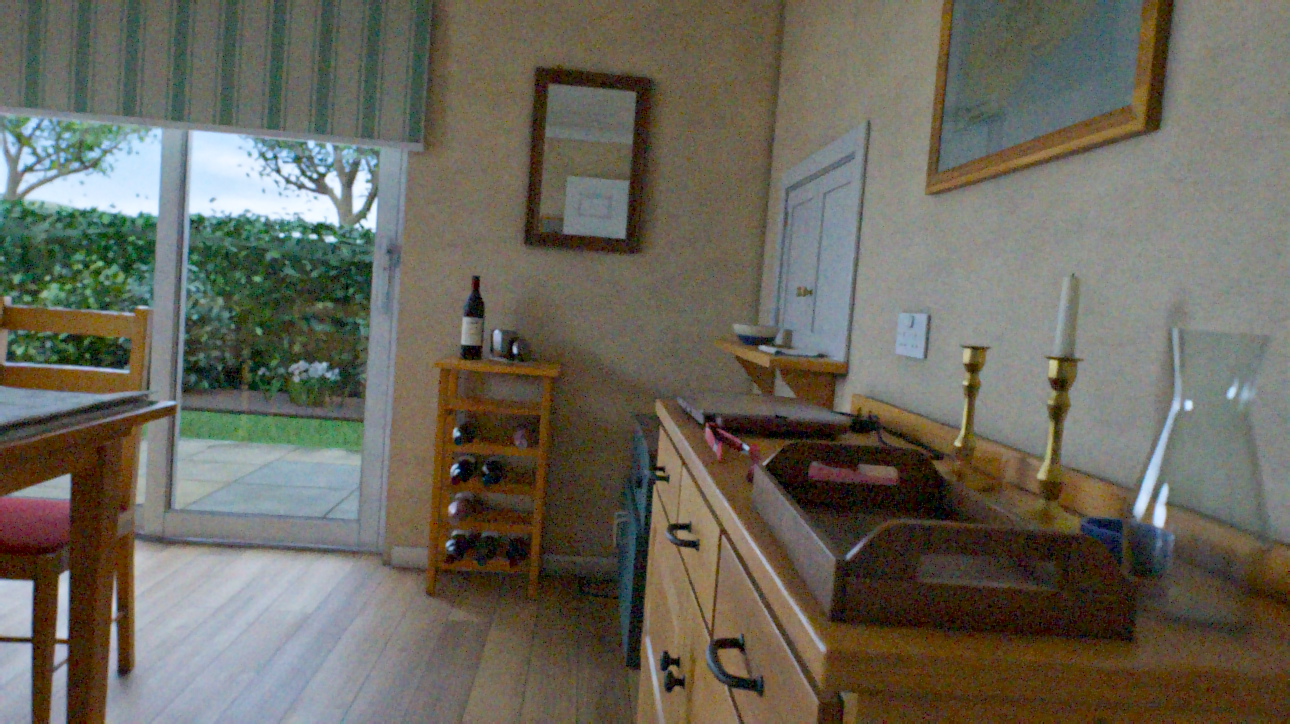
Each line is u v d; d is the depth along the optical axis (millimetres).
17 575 1792
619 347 3260
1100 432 1080
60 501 2140
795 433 1562
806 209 2705
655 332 3265
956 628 615
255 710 2099
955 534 611
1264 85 854
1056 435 958
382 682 2297
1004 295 1356
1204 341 911
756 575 781
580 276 3233
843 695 604
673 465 1597
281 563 3176
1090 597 617
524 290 3222
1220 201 903
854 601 611
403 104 3111
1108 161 1106
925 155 1727
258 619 2649
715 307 3275
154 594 2783
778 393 2856
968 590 614
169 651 2382
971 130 1494
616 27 3184
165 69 3047
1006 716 585
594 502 3291
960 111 1545
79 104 3035
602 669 2485
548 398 2966
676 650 1376
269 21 3064
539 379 3247
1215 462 882
